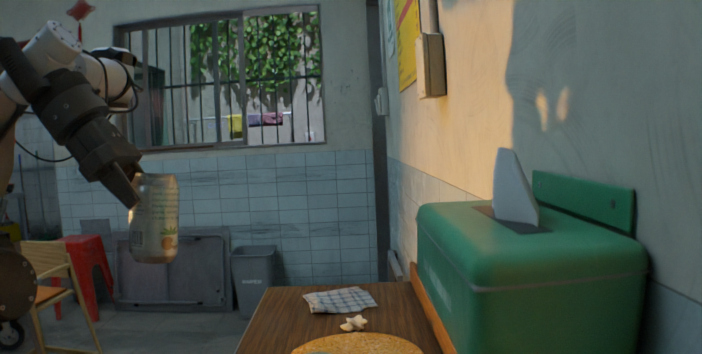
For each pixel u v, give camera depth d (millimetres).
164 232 540
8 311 557
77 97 512
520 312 229
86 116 523
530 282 227
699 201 191
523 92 423
